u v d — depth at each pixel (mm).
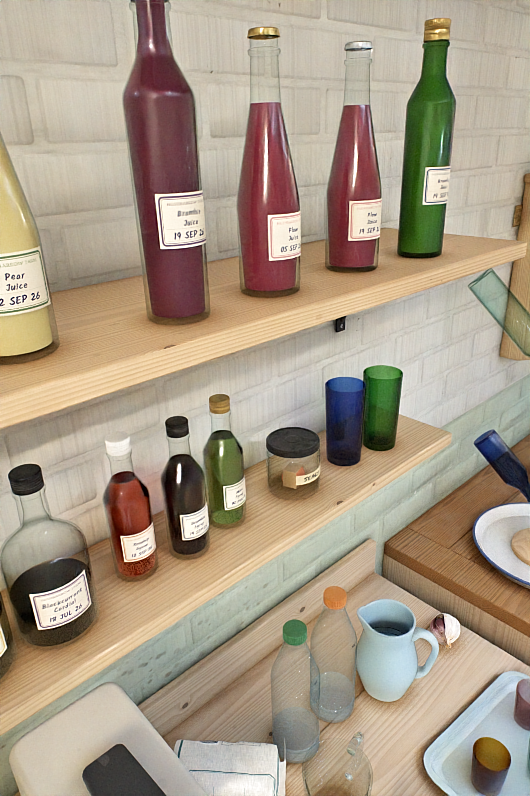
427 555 1357
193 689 1023
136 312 571
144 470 836
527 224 1394
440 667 1118
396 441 1049
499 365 1577
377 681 1016
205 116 741
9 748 815
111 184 679
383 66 933
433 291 1236
